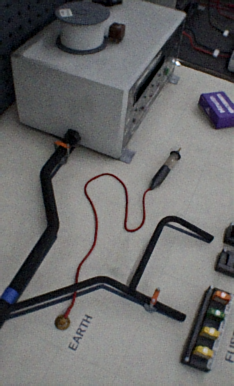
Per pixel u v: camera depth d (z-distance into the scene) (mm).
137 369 535
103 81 647
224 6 1398
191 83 1003
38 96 740
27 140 814
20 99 769
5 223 677
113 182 759
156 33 774
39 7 817
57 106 739
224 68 1074
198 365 526
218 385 524
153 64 746
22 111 796
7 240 655
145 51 719
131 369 534
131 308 597
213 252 676
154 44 741
